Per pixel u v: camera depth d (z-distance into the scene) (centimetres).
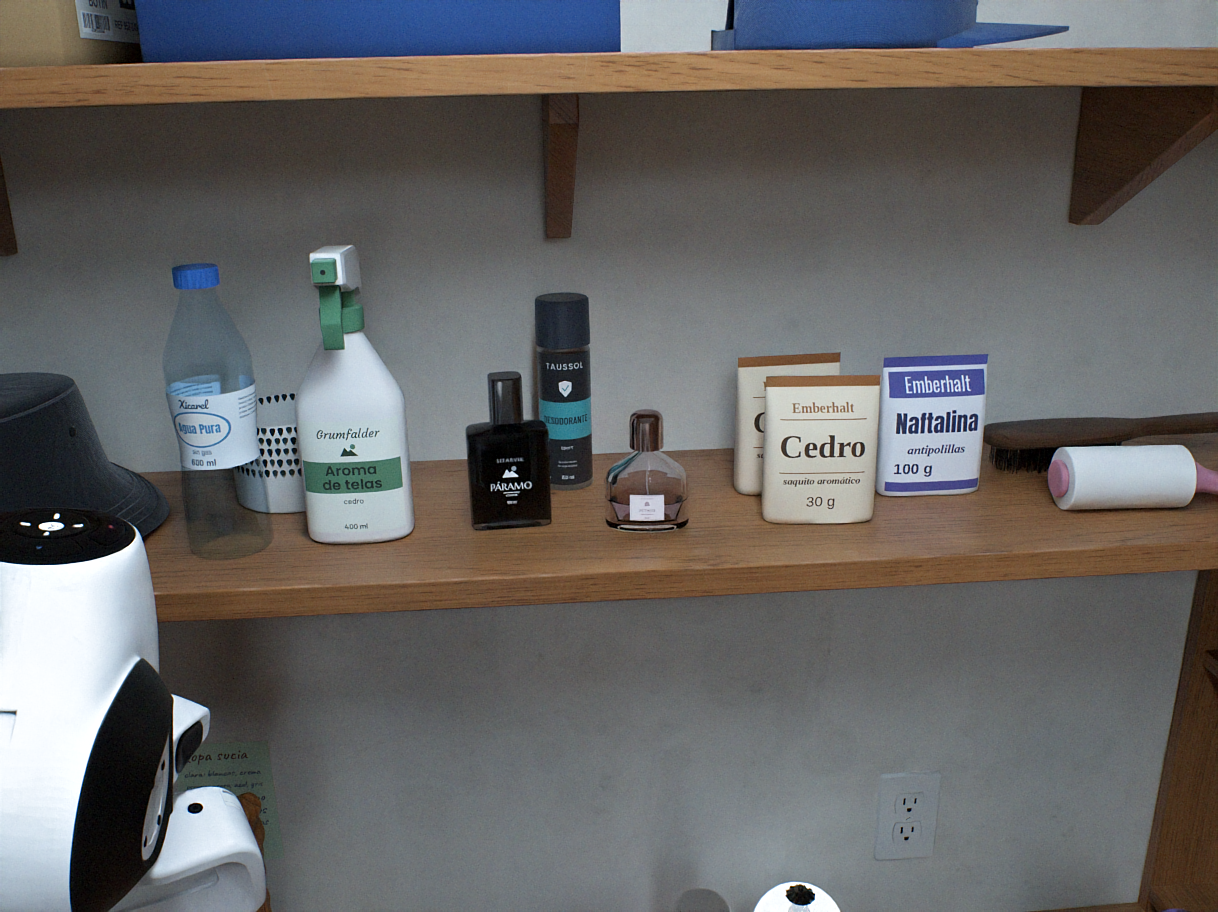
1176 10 96.3
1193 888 125.7
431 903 121.8
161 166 94.3
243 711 112.2
